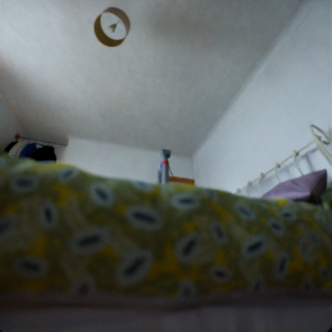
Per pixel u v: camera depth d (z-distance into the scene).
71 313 0.300
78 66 2.035
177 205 0.440
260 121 1.898
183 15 1.536
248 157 2.031
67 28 1.633
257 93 2.004
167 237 0.389
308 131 1.264
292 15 1.453
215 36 1.697
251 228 0.436
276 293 0.376
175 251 0.372
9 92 2.345
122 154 3.486
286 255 0.421
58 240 0.313
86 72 2.118
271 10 1.437
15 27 1.611
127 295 0.304
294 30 1.500
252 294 0.361
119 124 3.001
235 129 2.414
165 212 0.426
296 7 1.402
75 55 1.904
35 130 3.147
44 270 0.287
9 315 0.273
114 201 0.400
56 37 1.708
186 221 0.414
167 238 0.388
